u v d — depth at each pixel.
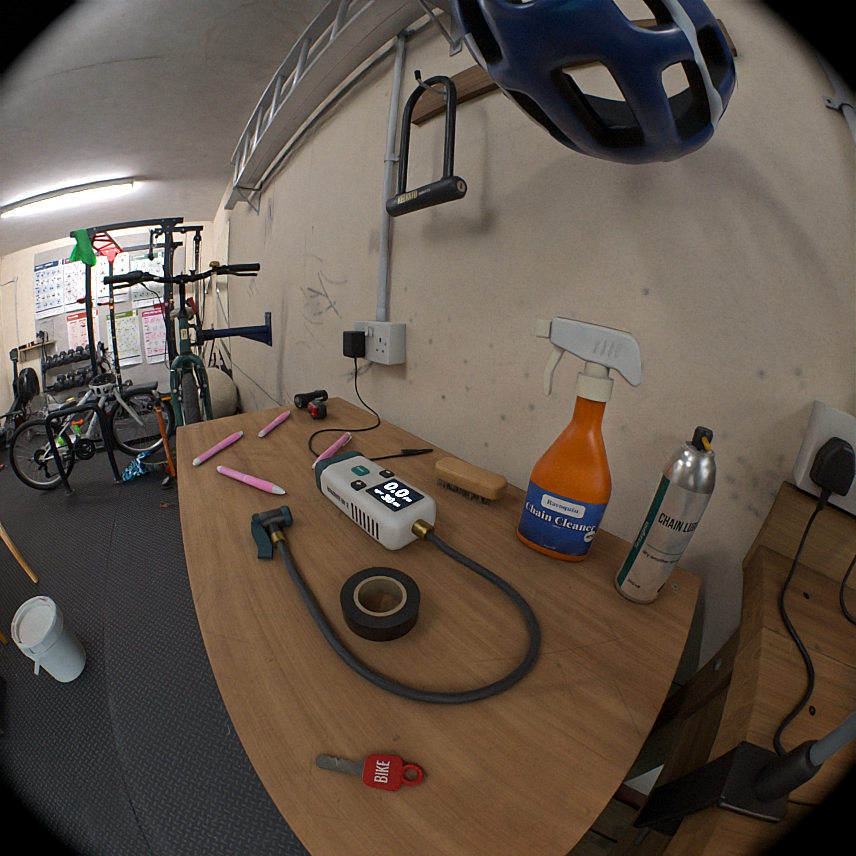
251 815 0.331
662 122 0.103
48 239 1.708
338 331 0.859
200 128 1.215
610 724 0.127
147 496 1.577
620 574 0.242
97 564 0.977
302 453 0.483
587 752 0.112
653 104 0.091
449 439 0.601
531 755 0.118
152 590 0.972
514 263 0.415
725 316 0.225
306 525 0.322
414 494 0.316
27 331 1.957
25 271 1.648
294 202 0.981
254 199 1.456
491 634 0.210
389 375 0.709
